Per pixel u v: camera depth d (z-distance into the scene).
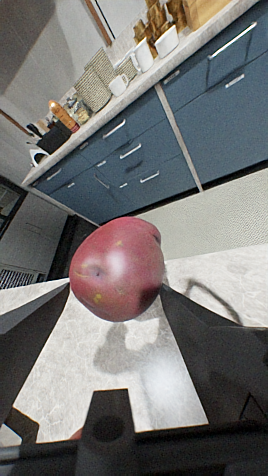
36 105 1.280
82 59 1.047
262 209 1.051
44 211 2.236
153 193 1.431
